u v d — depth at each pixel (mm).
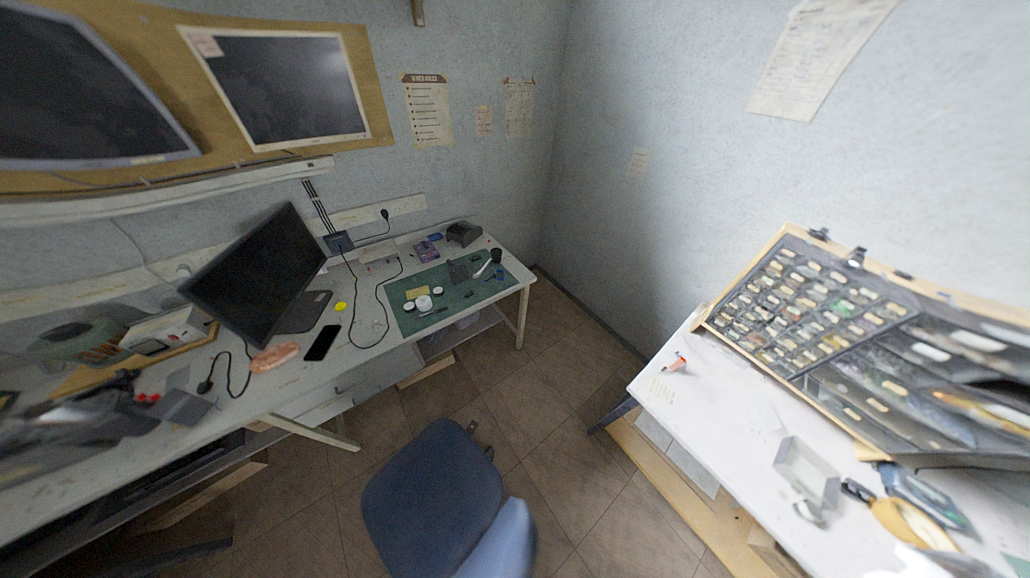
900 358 467
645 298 1429
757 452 622
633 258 1391
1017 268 442
